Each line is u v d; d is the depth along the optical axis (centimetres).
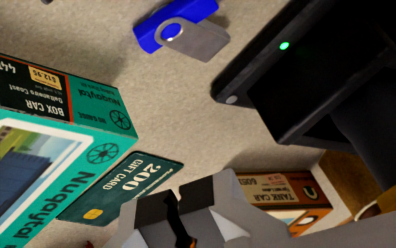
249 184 44.9
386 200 28.2
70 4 28.2
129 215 17.0
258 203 44.0
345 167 44.9
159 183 44.4
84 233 48.7
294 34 32.2
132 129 31.8
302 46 32.6
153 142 39.9
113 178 42.2
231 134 41.5
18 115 27.5
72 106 29.9
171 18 29.2
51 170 32.1
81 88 31.4
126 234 16.3
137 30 30.0
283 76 33.5
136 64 32.9
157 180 44.0
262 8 31.7
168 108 37.1
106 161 32.7
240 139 42.4
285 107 33.2
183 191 16.6
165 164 42.3
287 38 32.3
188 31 30.1
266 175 46.2
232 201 15.1
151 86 34.9
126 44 31.4
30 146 29.8
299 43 32.7
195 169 44.4
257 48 33.2
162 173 43.3
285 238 12.9
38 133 29.0
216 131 40.7
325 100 31.3
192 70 34.6
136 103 35.9
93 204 44.6
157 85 34.9
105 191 43.4
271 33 32.5
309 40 32.2
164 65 33.6
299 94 32.5
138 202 17.4
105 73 32.9
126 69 33.1
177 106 37.2
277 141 33.6
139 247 16.3
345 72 30.4
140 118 37.2
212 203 15.5
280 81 33.6
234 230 14.6
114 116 31.6
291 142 33.8
